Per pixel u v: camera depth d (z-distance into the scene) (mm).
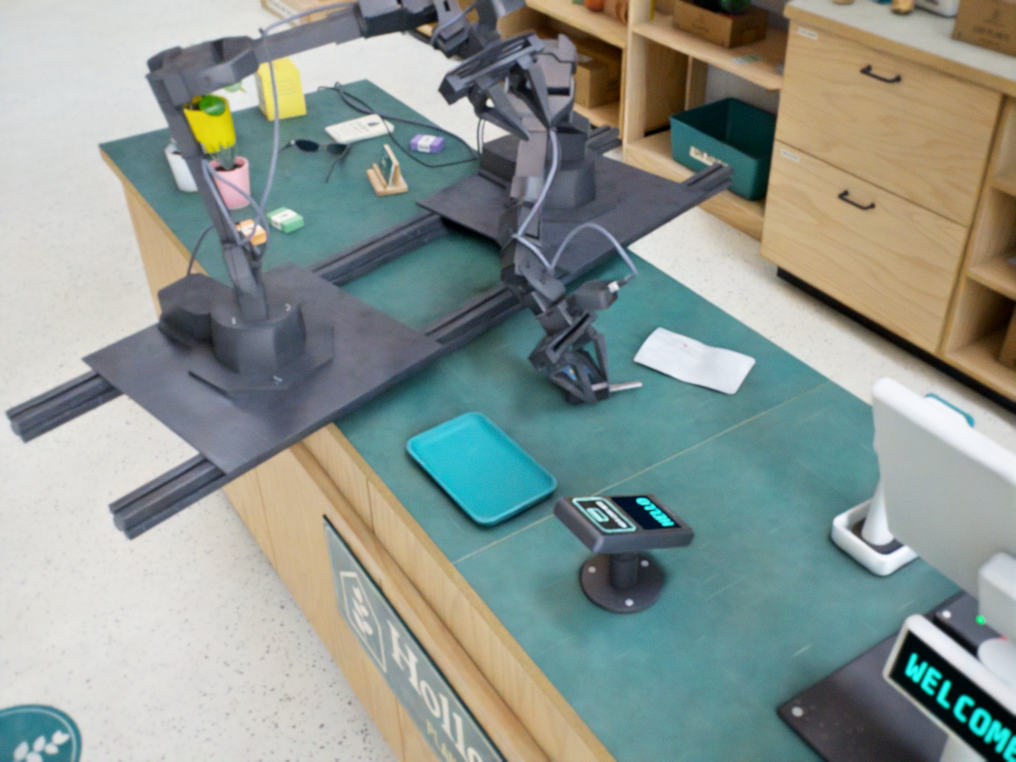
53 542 2607
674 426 1488
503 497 1373
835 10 2911
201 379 1521
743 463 1422
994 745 865
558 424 1498
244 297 1464
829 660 1160
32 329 3373
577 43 4626
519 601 1238
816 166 3097
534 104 1344
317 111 2435
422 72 5102
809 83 3012
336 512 1672
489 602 1238
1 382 3148
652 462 1428
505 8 1235
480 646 1385
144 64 5276
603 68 4400
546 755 1313
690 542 1219
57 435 2941
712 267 3574
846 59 2874
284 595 2447
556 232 1852
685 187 1978
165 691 2242
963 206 2720
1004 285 2733
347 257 1812
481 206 1938
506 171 1989
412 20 1336
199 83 1289
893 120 2812
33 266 3694
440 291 1793
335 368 1542
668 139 4174
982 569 859
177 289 1627
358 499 1638
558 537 1320
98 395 1554
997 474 803
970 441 821
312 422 1442
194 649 2329
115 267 3675
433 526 1341
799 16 2947
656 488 1387
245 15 5859
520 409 1528
